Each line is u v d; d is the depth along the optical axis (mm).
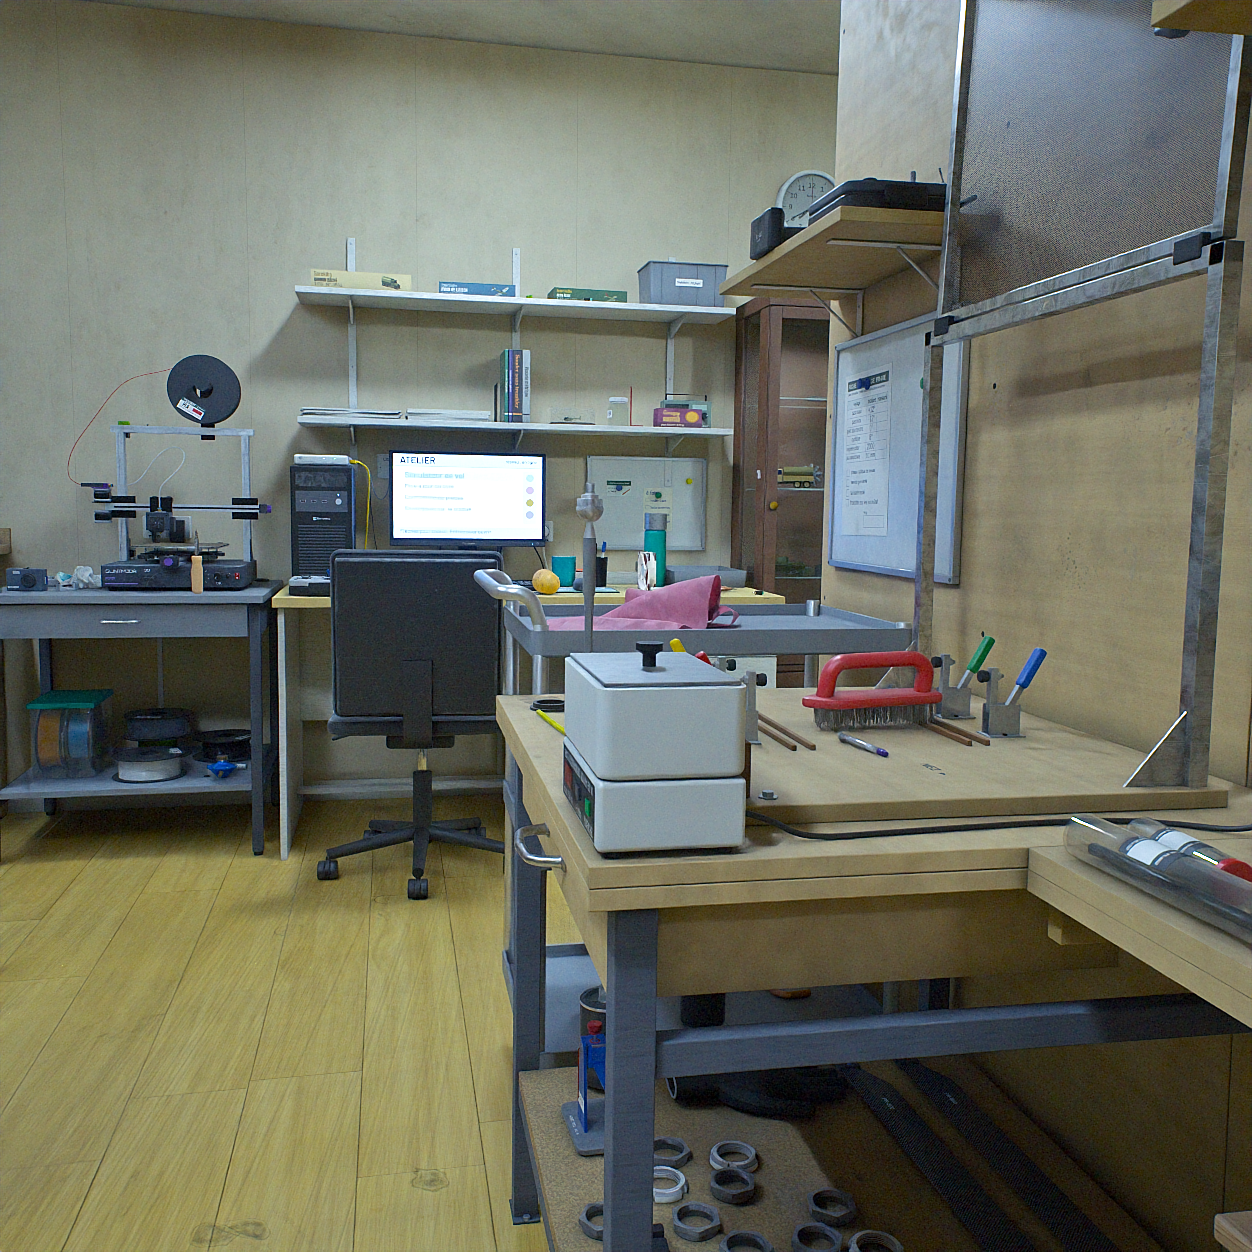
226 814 3829
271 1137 1917
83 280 3712
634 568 4155
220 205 3769
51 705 3382
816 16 3634
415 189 3882
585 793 961
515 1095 1688
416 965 2617
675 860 920
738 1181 1421
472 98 3890
